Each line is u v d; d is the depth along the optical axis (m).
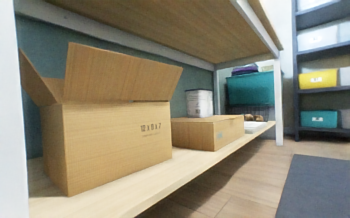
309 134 1.830
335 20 1.671
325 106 1.744
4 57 0.138
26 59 0.288
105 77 0.350
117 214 0.266
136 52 1.043
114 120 0.401
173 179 0.387
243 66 1.872
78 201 0.310
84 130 0.349
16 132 0.142
